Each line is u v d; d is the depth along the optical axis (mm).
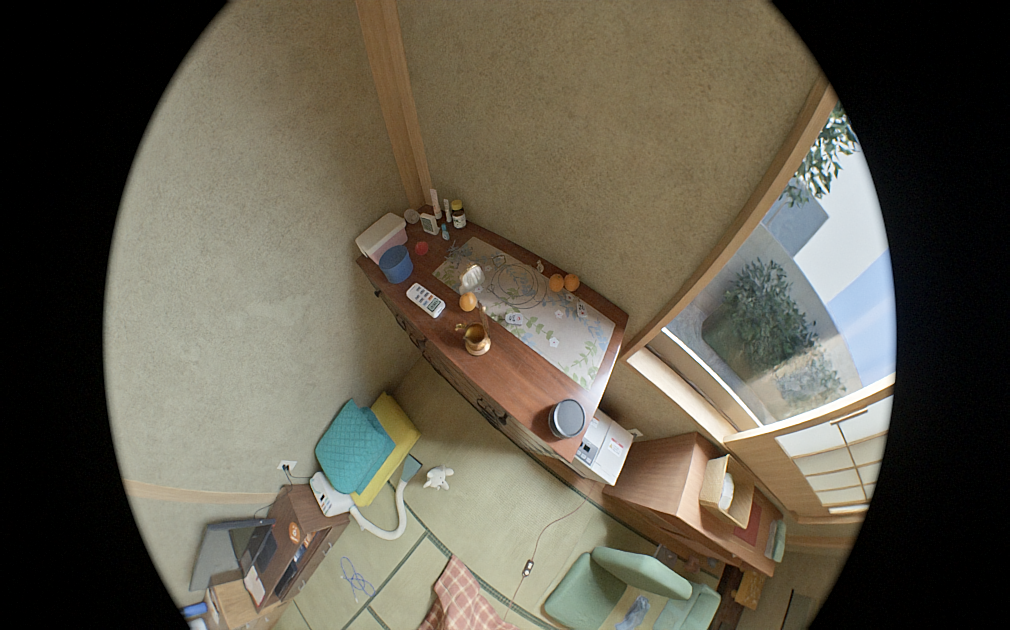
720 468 420
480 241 701
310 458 841
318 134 327
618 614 620
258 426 481
